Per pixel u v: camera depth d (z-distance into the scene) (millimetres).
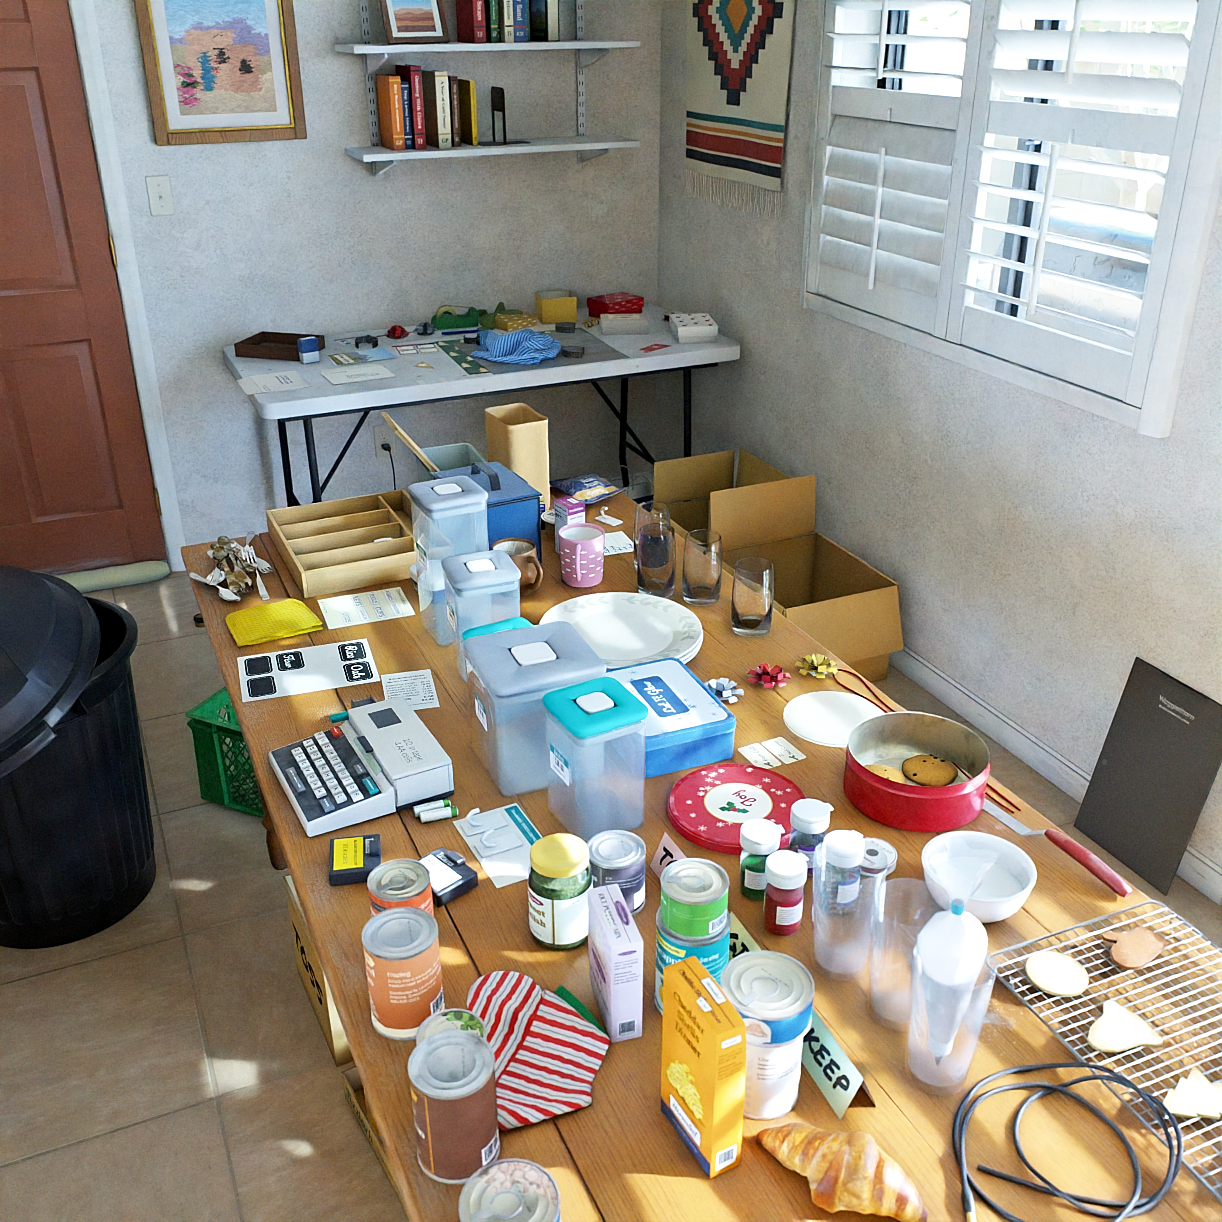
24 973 2393
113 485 3920
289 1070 2172
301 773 1636
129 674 2435
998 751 3086
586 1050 1226
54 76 3385
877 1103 1173
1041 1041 1242
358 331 4029
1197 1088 1155
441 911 1426
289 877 2288
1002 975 1327
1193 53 2193
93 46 3379
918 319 3048
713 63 3733
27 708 2148
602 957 1228
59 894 2404
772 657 1975
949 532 3152
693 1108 1095
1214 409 2344
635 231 4285
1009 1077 1200
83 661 2230
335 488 4220
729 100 3703
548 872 1317
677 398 4430
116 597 3920
